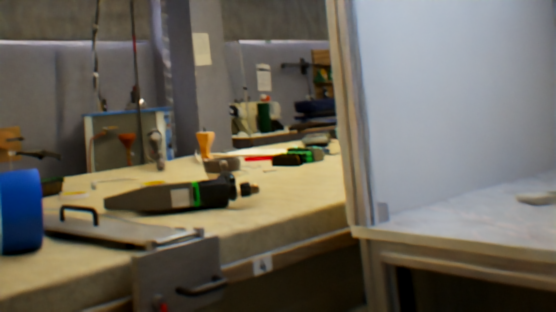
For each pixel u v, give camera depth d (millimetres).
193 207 1517
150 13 4846
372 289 1357
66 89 4320
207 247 1166
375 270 1349
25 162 4079
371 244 1366
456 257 1223
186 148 4573
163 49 4460
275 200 1577
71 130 4312
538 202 1466
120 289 1092
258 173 2134
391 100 1520
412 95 1576
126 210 1502
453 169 1652
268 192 1713
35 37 4151
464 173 1681
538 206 1459
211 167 1871
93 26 4443
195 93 4502
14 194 1190
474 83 1763
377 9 1524
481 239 1194
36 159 4129
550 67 2055
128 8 4650
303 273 1432
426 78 1622
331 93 6136
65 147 4270
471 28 1784
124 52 4656
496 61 1850
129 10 4652
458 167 1667
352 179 1376
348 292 1524
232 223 1338
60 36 4267
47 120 4206
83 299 1046
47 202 1862
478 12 1817
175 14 4644
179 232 1173
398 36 1566
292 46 5865
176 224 1376
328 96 5986
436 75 1651
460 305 1793
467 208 1481
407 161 1533
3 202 1177
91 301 1054
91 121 3887
